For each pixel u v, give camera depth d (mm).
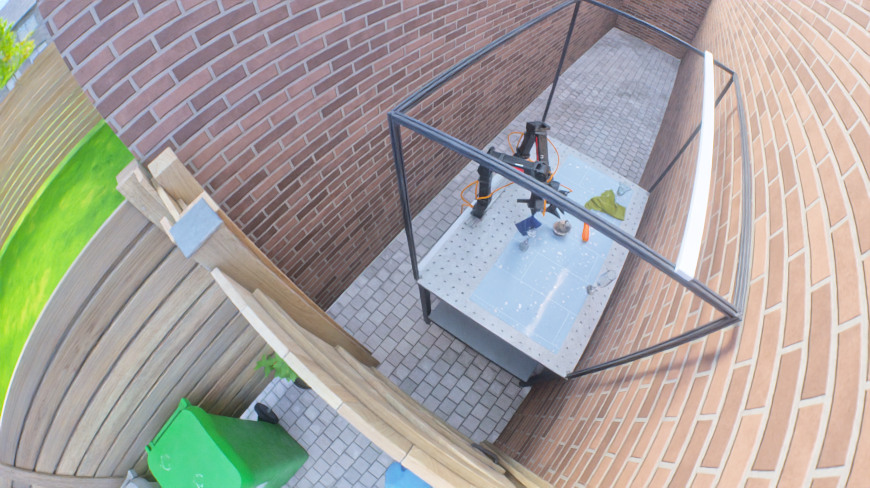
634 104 3791
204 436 1019
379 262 2535
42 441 423
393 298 2394
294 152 1262
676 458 448
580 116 3543
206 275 1061
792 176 515
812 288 338
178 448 967
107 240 627
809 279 354
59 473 470
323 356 592
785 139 590
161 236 806
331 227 1810
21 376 361
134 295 792
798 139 520
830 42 363
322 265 1945
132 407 900
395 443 427
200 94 763
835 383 203
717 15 2441
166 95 665
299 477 1716
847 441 131
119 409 830
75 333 585
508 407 2027
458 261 1614
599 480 629
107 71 463
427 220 2739
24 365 379
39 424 416
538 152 1534
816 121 442
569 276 1587
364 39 1186
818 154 418
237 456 1040
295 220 1510
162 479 873
